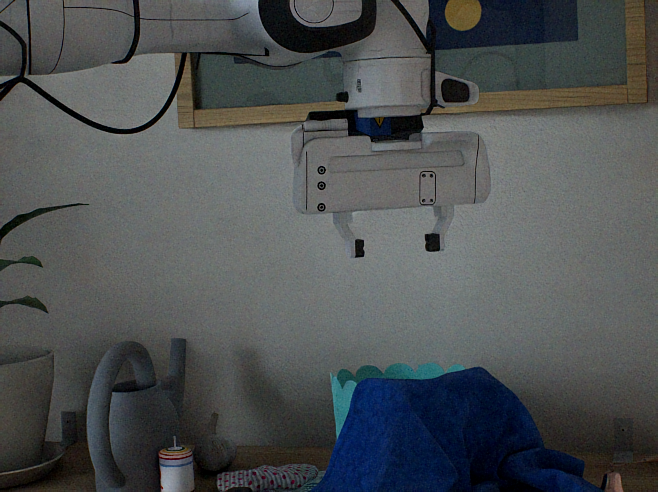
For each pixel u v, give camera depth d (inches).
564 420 61.79
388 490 50.44
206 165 65.70
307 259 64.66
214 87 64.59
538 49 59.89
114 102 66.80
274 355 65.66
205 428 67.15
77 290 68.47
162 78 65.92
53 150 68.06
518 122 61.03
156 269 67.05
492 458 53.86
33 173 68.53
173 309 67.00
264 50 47.08
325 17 44.47
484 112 61.44
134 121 66.59
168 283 66.94
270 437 66.17
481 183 48.17
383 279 63.65
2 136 68.84
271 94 63.78
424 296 63.15
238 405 66.49
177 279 66.77
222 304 66.20
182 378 62.95
